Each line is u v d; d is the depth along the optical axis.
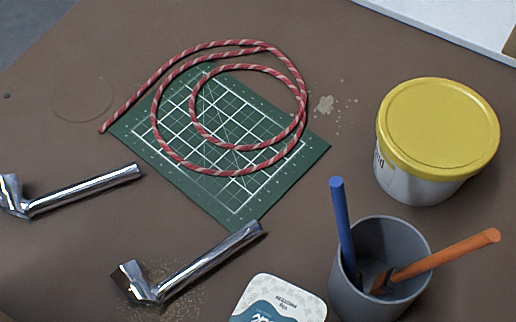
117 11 0.635
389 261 0.467
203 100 0.565
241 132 0.545
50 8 1.841
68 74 0.590
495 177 0.519
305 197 0.512
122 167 0.512
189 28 0.620
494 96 0.567
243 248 0.487
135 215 0.505
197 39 0.612
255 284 0.419
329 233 0.493
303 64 0.592
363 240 0.445
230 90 0.571
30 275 0.478
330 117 0.557
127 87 0.580
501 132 0.545
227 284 0.471
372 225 0.421
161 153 0.534
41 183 0.523
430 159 0.441
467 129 0.455
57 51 0.606
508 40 0.562
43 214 0.507
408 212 0.502
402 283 0.463
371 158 0.532
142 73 0.589
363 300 0.385
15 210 0.485
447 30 0.597
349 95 0.570
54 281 0.475
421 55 0.596
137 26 0.623
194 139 0.541
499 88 0.572
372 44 0.605
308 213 0.503
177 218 0.503
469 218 0.499
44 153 0.540
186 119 0.553
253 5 0.637
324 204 0.508
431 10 0.613
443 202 0.507
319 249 0.486
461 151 0.445
